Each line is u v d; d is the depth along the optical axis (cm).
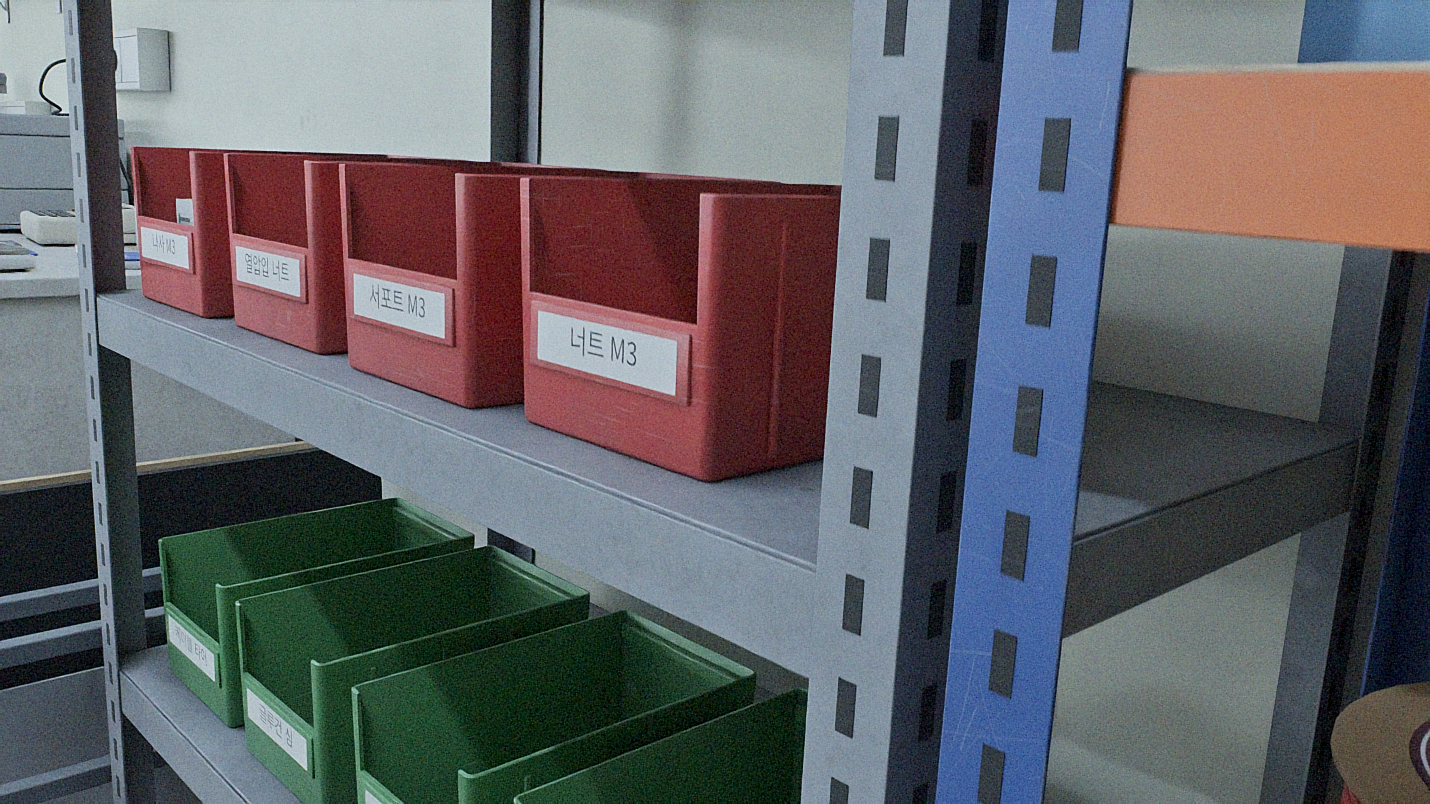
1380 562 70.6
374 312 70.2
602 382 56.3
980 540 36.6
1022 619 35.8
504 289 64.1
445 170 76.6
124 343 96.5
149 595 135.1
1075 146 32.9
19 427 150.0
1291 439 66.6
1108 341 82.0
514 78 128.4
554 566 134.7
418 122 146.2
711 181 72.6
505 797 70.4
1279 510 60.9
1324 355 71.7
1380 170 27.5
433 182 76.2
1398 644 69.9
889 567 39.4
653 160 114.8
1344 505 67.5
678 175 84.1
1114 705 84.6
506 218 63.3
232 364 80.0
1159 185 31.5
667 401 53.0
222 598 95.2
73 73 98.0
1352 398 70.4
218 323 89.1
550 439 58.9
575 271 62.8
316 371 72.9
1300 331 72.6
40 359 150.2
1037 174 33.8
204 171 88.3
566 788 68.9
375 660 84.8
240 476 140.7
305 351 79.3
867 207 38.4
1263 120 29.3
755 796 80.5
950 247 37.5
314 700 83.0
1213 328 76.5
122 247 104.8
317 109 165.8
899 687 40.0
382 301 69.3
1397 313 67.0
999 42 37.3
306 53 166.4
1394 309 66.4
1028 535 35.3
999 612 36.4
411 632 103.5
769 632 44.3
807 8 98.6
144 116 217.1
